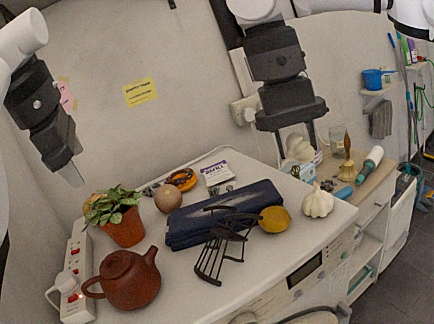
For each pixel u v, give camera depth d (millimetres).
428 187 1471
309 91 351
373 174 748
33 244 479
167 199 552
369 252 943
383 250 980
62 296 367
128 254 370
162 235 526
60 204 733
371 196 717
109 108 731
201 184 681
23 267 382
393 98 1399
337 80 1105
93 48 649
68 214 754
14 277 328
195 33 773
